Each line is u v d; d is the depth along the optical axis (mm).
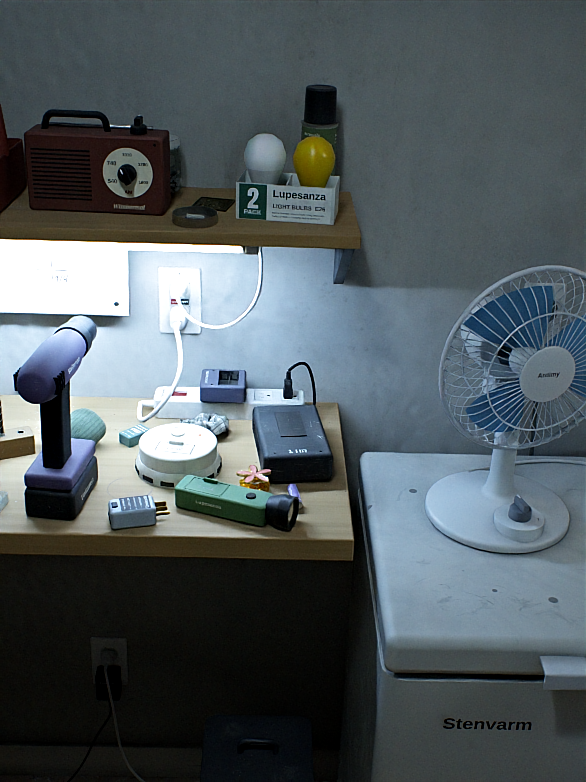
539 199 1612
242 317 1553
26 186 1568
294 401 1685
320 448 1511
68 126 1447
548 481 1604
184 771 2123
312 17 1490
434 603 1316
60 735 2092
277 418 1589
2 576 1917
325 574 1923
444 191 1605
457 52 1513
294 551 1394
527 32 1502
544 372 1322
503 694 1291
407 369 1739
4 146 1434
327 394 1758
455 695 1291
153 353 1720
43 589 1931
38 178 1433
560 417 1783
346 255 1477
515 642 1256
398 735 1320
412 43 1507
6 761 2105
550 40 1508
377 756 1355
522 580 1367
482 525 1442
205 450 1503
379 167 1587
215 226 1411
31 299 1642
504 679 1286
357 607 1640
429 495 1525
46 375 1294
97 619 1963
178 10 1483
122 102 1539
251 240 1392
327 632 1984
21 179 1524
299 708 2067
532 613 1304
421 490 1567
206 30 1496
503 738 1324
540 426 1790
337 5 1483
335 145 1516
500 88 1537
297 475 1504
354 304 1686
